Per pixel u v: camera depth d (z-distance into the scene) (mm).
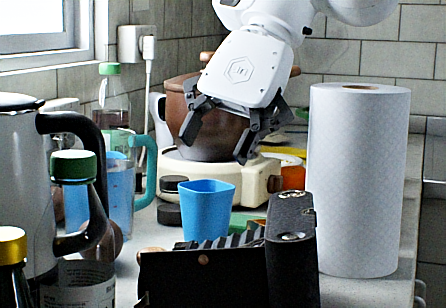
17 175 760
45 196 799
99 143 789
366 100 852
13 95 797
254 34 941
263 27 946
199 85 936
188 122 932
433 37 1956
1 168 749
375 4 917
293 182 1279
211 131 1167
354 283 880
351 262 892
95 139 786
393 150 875
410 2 1956
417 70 1983
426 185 1452
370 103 853
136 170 1271
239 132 1186
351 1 909
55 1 1305
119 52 1414
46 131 787
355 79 2034
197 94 1156
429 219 1495
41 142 797
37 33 1238
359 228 883
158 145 1468
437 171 1539
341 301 824
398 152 881
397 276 907
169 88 1186
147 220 1117
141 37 1421
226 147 1192
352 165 870
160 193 1198
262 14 934
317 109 890
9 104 754
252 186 1163
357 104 855
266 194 1203
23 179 766
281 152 1602
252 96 903
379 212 883
